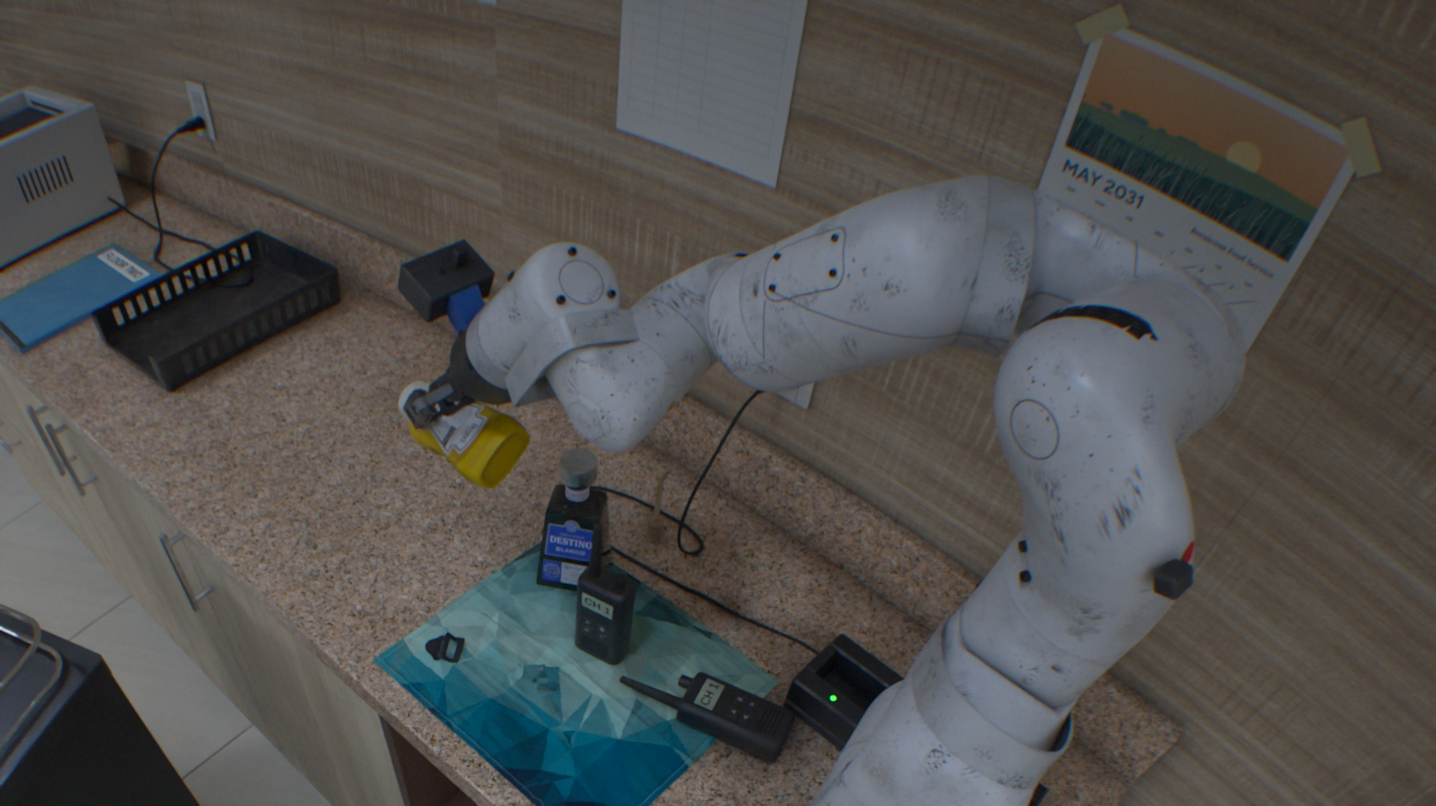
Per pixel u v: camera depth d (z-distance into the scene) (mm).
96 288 1408
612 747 936
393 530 1090
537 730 946
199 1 1127
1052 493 338
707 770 923
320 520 1102
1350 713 666
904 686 478
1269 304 517
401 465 1150
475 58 896
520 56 854
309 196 1330
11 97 1483
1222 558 688
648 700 964
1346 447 538
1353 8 336
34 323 1361
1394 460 511
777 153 743
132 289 1396
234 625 1411
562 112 879
